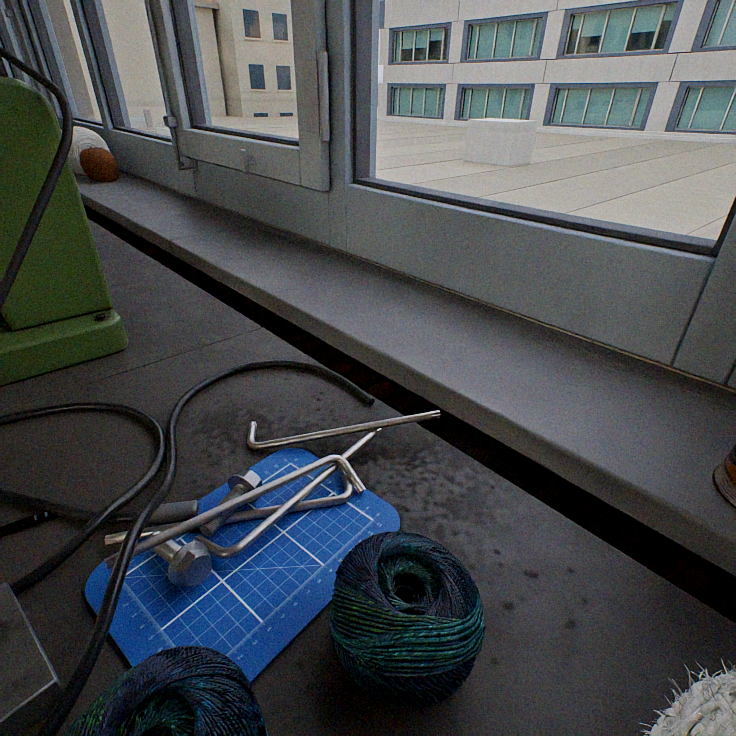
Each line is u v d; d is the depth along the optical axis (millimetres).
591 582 308
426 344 525
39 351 502
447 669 219
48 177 417
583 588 305
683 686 258
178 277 780
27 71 461
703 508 325
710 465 362
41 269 505
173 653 215
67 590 300
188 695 197
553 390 447
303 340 854
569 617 288
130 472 389
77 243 517
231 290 1207
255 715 203
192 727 193
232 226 950
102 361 542
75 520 346
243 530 335
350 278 703
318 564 312
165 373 521
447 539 335
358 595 239
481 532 340
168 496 366
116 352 556
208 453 409
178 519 335
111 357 550
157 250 1270
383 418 455
